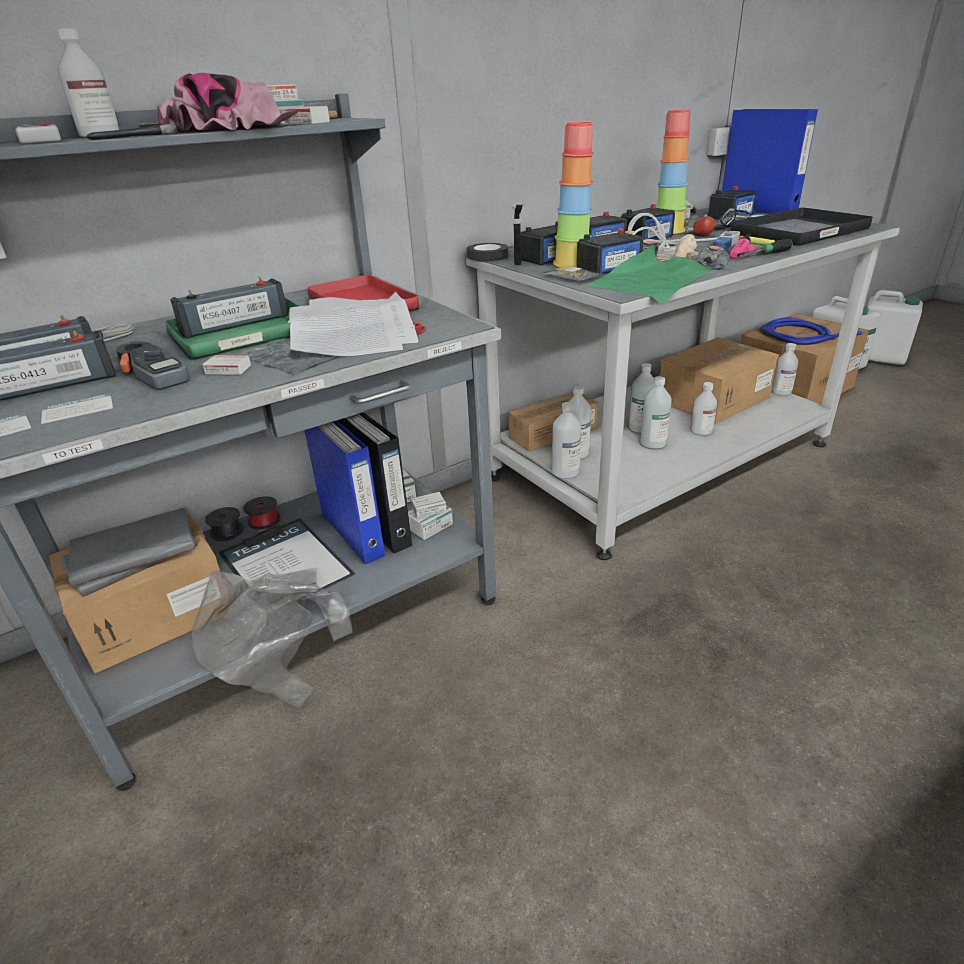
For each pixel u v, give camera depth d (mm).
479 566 1726
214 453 1769
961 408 2655
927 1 2707
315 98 1549
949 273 3781
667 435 2152
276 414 1196
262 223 1597
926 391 2804
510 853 1207
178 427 1076
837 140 2749
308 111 1363
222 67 1420
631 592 1798
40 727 1494
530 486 2286
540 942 1080
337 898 1152
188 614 1436
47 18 1232
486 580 1727
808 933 1075
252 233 1594
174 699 1547
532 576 1873
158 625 1402
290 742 1431
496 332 1368
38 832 1279
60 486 1040
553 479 2039
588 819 1255
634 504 1885
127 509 1698
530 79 1842
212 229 1540
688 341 2738
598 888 1148
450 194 1848
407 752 1398
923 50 2830
